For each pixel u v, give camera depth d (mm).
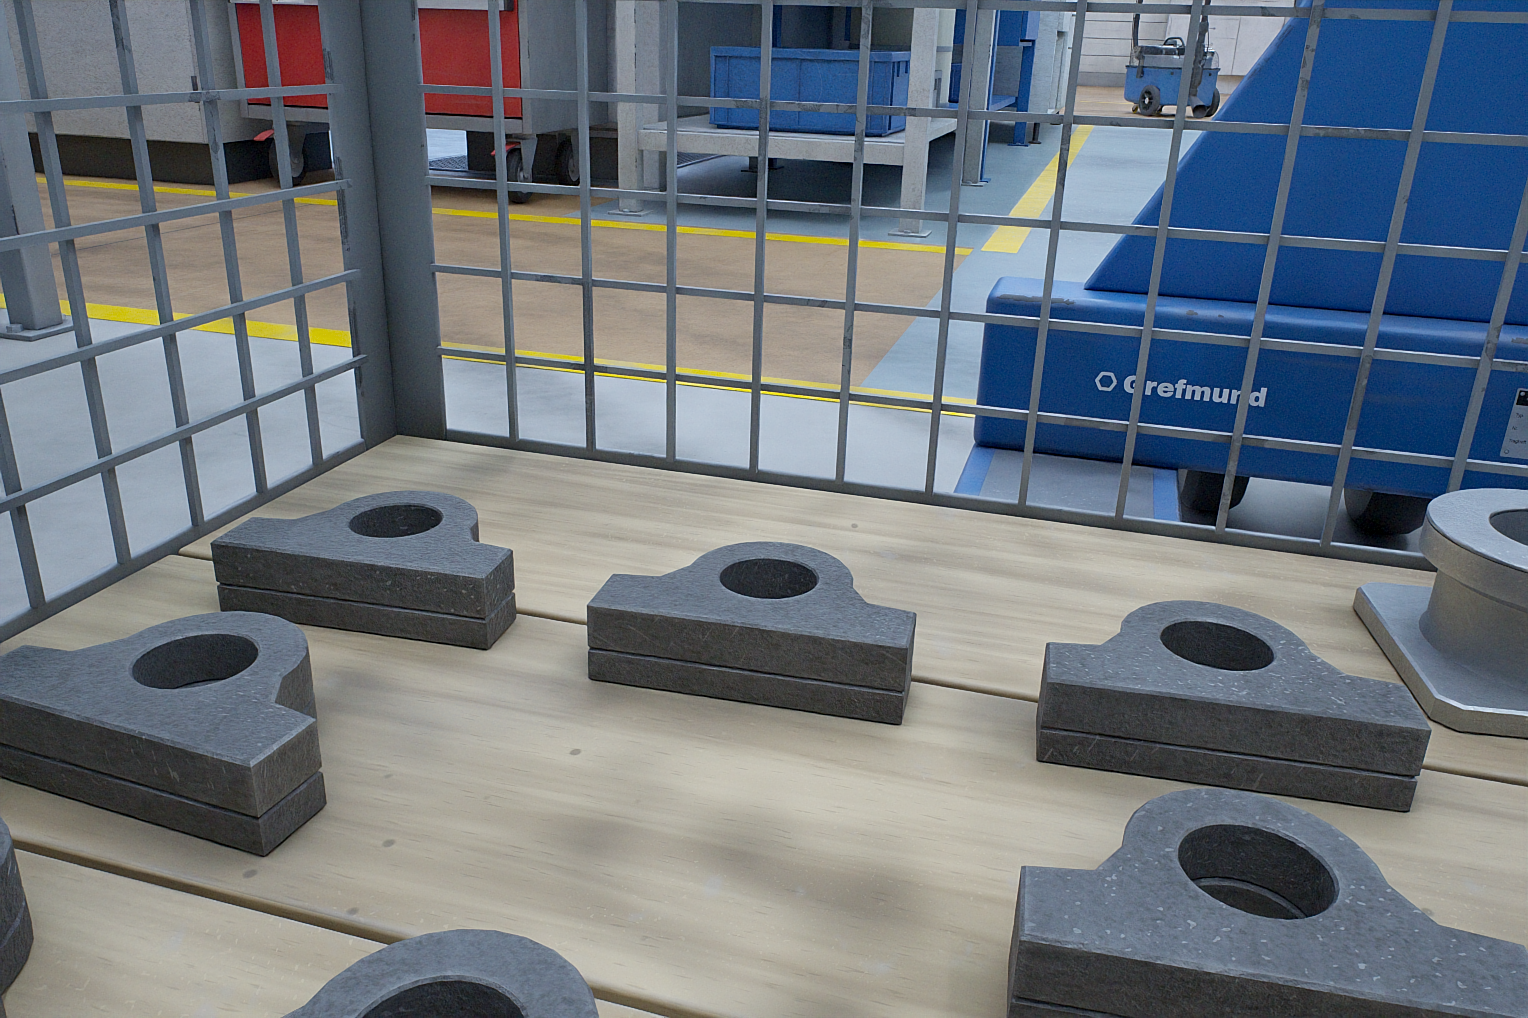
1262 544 651
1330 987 299
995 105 4002
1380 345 850
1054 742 447
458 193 2918
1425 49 814
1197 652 492
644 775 436
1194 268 905
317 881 378
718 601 489
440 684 492
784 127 2615
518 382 1404
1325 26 826
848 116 2574
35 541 947
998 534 657
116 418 1237
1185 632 489
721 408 1331
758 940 359
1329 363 864
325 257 2093
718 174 3458
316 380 688
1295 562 633
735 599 491
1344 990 298
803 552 537
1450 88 818
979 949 358
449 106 2689
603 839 401
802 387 695
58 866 381
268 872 381
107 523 984
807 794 428
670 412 719
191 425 599
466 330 1630
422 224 731
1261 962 305
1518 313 853
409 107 707
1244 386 618
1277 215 586
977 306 1870
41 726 404
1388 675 522
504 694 486
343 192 701
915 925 367
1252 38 9977
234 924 359
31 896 368
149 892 371
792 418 1304
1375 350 598
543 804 418
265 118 2835
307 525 550
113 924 357
